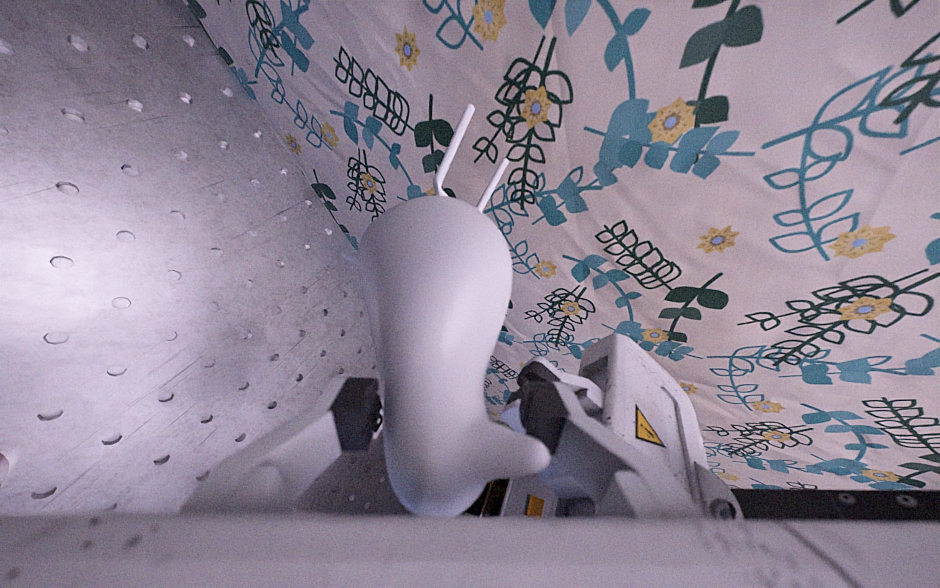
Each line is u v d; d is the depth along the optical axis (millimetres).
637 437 132
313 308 438
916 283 204
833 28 149
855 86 158
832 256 214
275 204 390
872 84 155
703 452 153
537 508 1336
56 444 245
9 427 226
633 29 180
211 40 328
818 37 153
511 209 308
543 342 446
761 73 170
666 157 217
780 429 355
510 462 65
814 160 185
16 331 228
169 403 304
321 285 448
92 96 258
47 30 238
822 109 169
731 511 118
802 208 203
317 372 445
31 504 235
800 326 260
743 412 363
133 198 280
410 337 89
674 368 363
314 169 403
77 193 252
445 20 219
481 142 272
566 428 75
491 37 214
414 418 77
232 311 350
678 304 298
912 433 283
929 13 135
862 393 277
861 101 161
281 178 396
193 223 318
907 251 195
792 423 340
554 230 302
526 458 64
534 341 455
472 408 82
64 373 248
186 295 314
